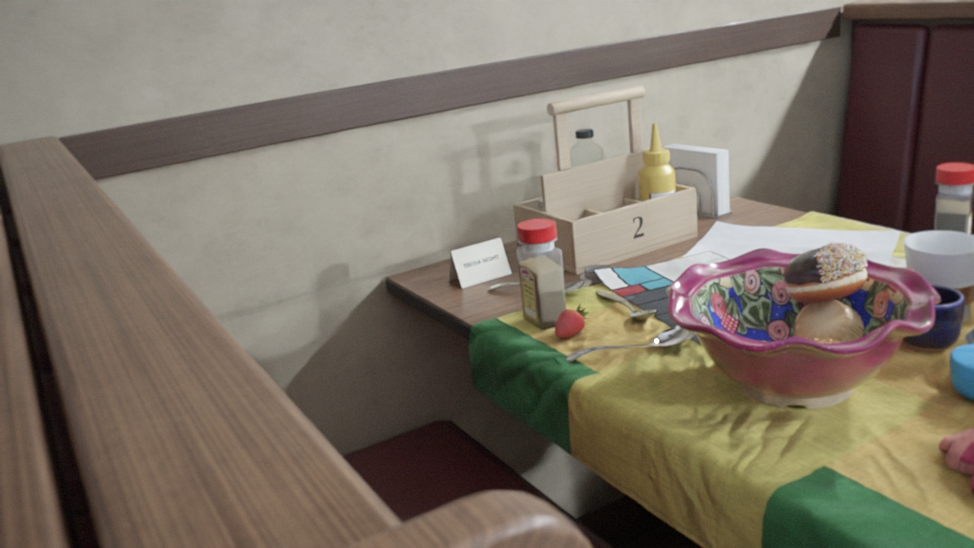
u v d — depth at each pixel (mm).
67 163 886
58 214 652
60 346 386
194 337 377
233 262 1307
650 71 1624
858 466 779
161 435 293
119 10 1149
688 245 1423
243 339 1342
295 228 1345
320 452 272
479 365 1180
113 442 292
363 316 1440
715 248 1389
